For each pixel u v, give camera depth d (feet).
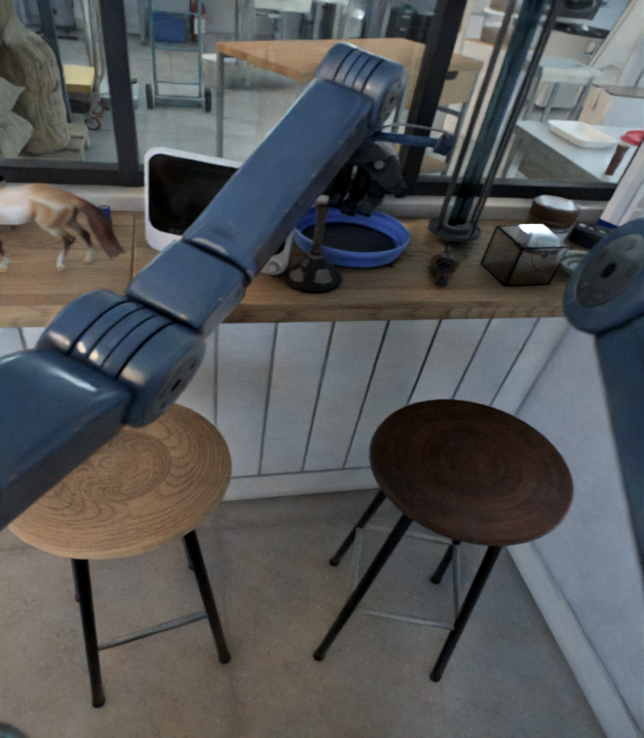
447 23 2.728
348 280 2.727
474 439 3.226
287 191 1.856
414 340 4.243
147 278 1.703
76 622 4.424
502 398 5.000
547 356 4.666
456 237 3.028
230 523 5.266
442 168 9.405
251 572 4.907
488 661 4.527
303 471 5.344
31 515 2.536
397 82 2.028
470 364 4.573
